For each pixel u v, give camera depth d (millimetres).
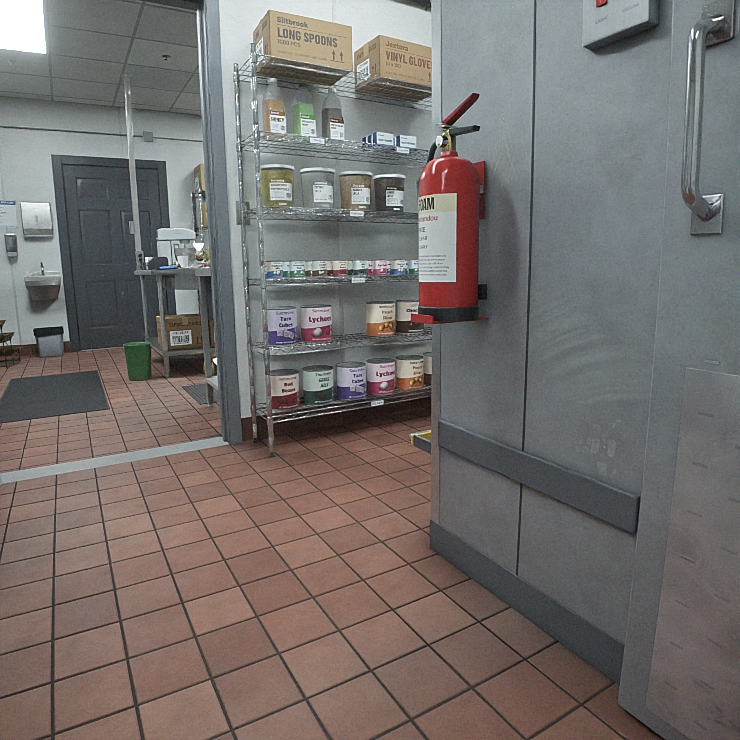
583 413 1110
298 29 2266
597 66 987
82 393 3843
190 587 1470
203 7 2333
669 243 838
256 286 2647
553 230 1126
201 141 6269
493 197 1270
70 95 5310
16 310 5578
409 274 2839
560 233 1111
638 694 968
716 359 793
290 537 1750
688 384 835
